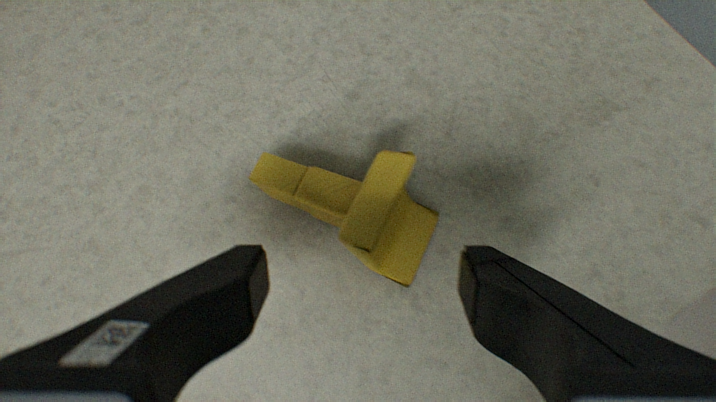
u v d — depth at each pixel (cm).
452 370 17.9
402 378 17.9
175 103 21.6
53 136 21.1
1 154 20.8
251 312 11.4
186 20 23.1
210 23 23.0
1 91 21.8
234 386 17.8
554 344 9.1
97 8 23.3
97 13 23.2
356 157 20.7
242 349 18.2
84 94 21.8
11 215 19.9
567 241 19.5
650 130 21.1
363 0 23.4
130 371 6.1
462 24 22.9
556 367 9.1
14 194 20.2
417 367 18.0
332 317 18.6
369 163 20.6
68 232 19.7
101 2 23.4
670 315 18.6
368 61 22.3
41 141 21.0
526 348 10.1
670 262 19.2
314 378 17.9
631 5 23.3
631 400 5.6
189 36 22.8
